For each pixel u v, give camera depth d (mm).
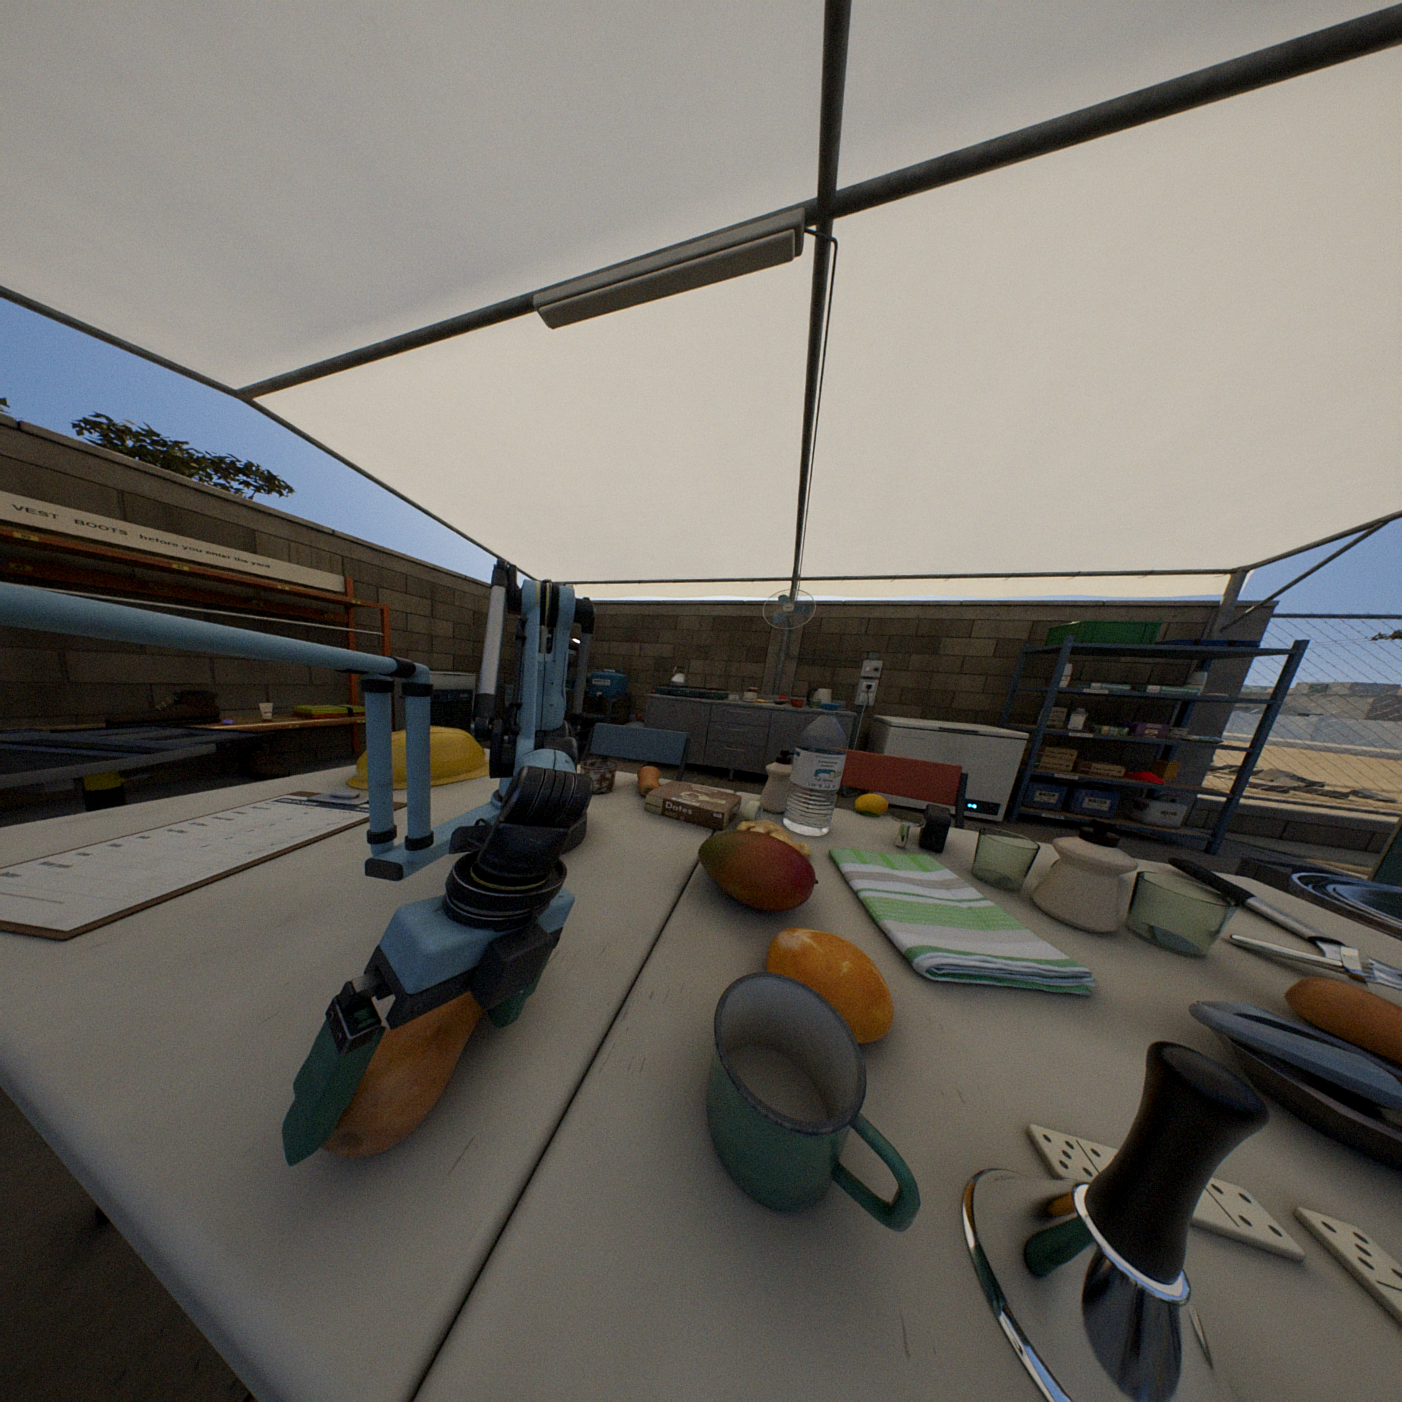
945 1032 263
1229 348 1079
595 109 752
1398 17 600
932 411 1413
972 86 710
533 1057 226
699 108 749
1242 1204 178
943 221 914
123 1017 231
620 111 756
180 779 1825
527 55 682
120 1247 451
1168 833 2088
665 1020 257
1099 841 395
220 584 1839
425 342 1342
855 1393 125
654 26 650
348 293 1176
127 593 1592
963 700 2850
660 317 1204
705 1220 163
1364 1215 181
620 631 3744
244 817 507
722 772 3077
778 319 1167
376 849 329
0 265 1141
